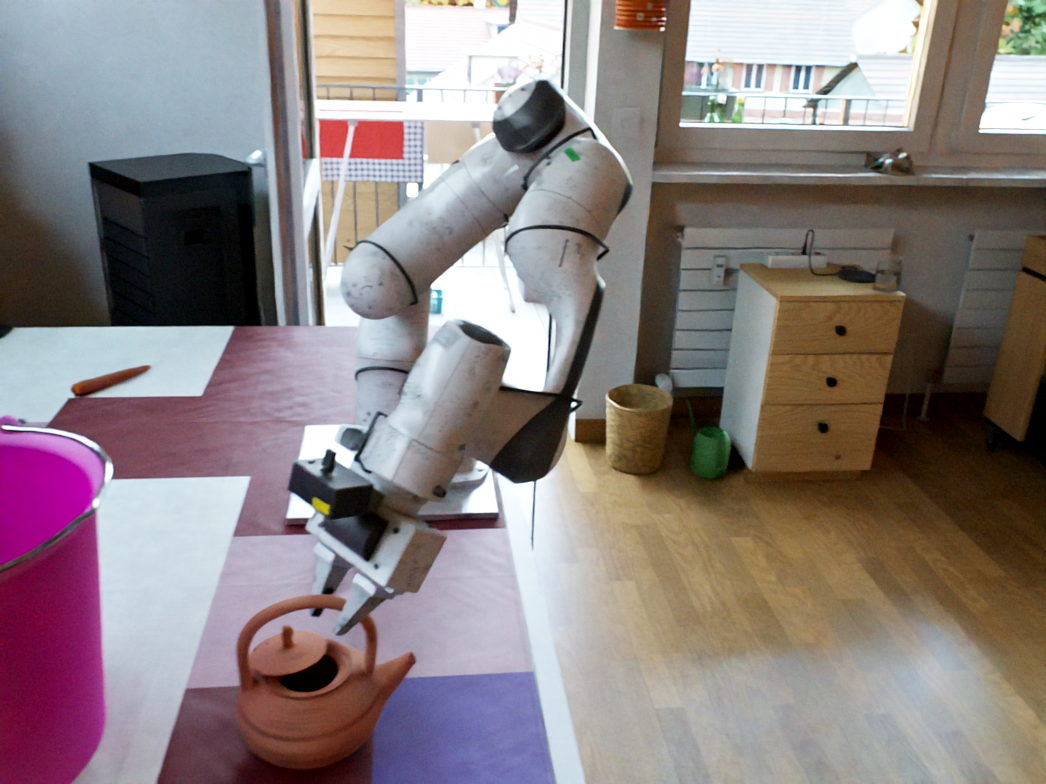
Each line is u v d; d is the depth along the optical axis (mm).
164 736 993
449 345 923
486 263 5425
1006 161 3320
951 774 1972
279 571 1274
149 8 2652
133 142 2787
